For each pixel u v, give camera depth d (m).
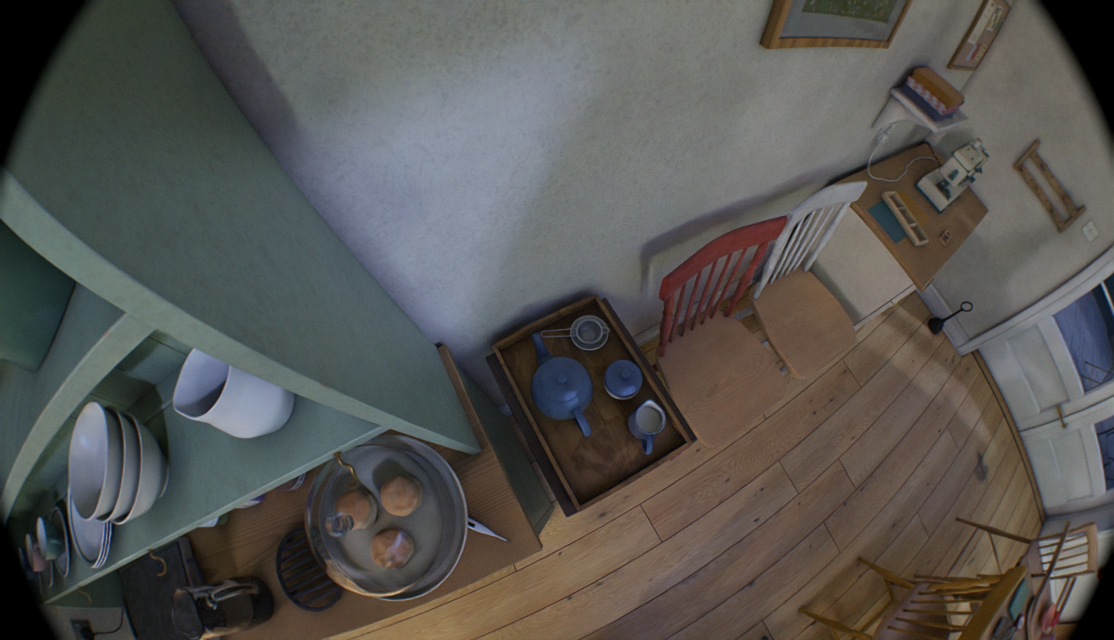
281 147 0.292
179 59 0.128
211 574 0.558
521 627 1.246
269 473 0.326
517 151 0.468
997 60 0.677
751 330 1.716
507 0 0.281
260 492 0.326
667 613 1.252
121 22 0.061
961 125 1.075
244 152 0.215
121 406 0.340
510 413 1.579
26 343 0.072
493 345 0.881
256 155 0.236
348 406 0.268
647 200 0.728
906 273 0.994
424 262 0.564
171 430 0.341
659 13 0.357
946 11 0.451
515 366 0.887
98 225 0.070
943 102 0.618
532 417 0.812
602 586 1.307
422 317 0.689
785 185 0.997
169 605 0.472
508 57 0.341
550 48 0.352
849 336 1.207
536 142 0.469
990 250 1.216
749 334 1.221
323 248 0.335
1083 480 0.783
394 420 0.340
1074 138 0.458
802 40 0.447
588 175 0.579
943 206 1.048
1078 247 0.658
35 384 0.084
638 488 1.456
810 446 1.486
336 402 0.253
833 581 1.238
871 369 1.614
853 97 0.706
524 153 0.477
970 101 0.954
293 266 0.250
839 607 1.186
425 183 0.438
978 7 0.430
